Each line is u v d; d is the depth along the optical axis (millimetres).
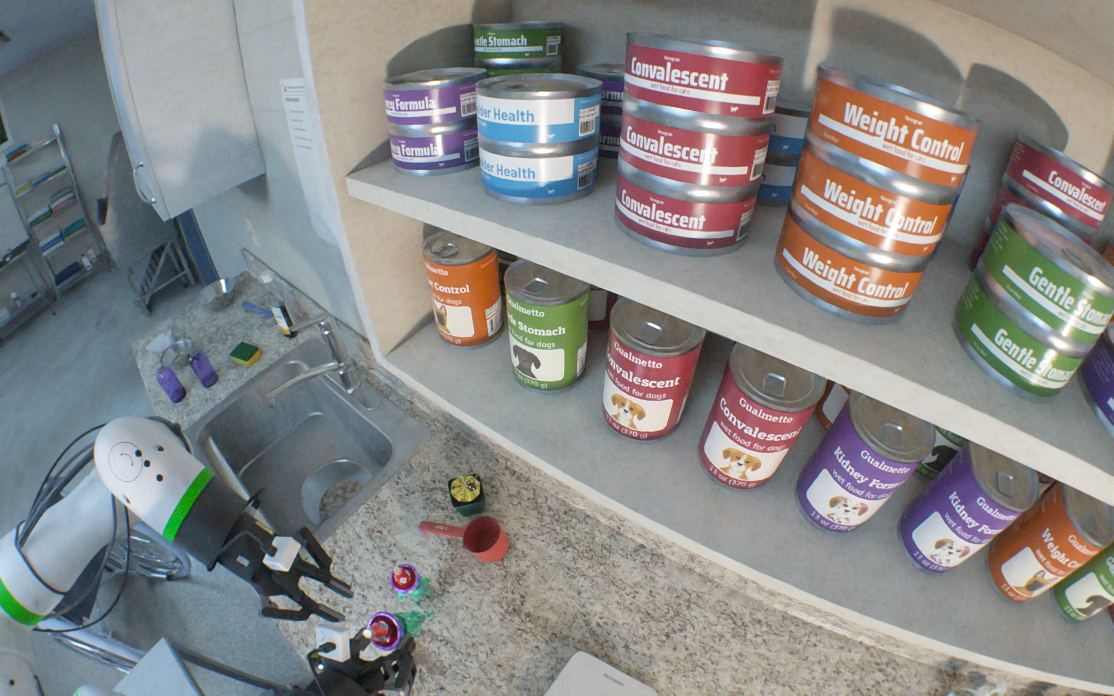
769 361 312
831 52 281
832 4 258
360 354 1175
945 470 261
